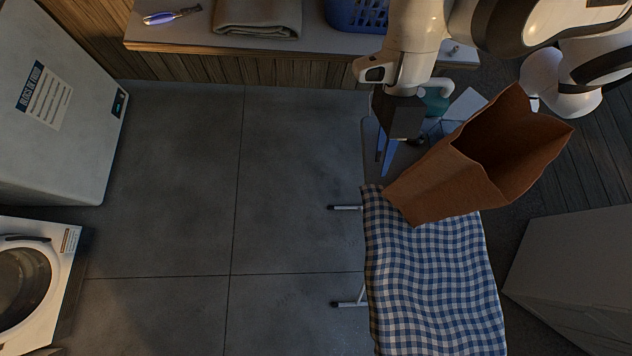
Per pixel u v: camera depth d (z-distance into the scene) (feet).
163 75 5.602
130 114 5.649
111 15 4.197
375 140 2.767
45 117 3.750
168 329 4.454
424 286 2.332
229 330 4.542
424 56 1.146
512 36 0.917
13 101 3.322
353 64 1.325
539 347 4.992
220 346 4.453
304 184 5.544
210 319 4.566
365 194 2.560
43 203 4.576
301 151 5.784
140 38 2.815
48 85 3.792
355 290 4.966
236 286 4.777
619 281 3.567
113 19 4.294
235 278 4.818
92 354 4.237
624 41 1.463
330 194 5.532
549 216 5.401
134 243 4.833
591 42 1.549
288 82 5.910
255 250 5.013
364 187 2.582
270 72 5.576
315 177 5.620
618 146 6.780
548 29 0.903
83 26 4.387
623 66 1.485
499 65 7.272
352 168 5.779
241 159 5.579
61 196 4.105
